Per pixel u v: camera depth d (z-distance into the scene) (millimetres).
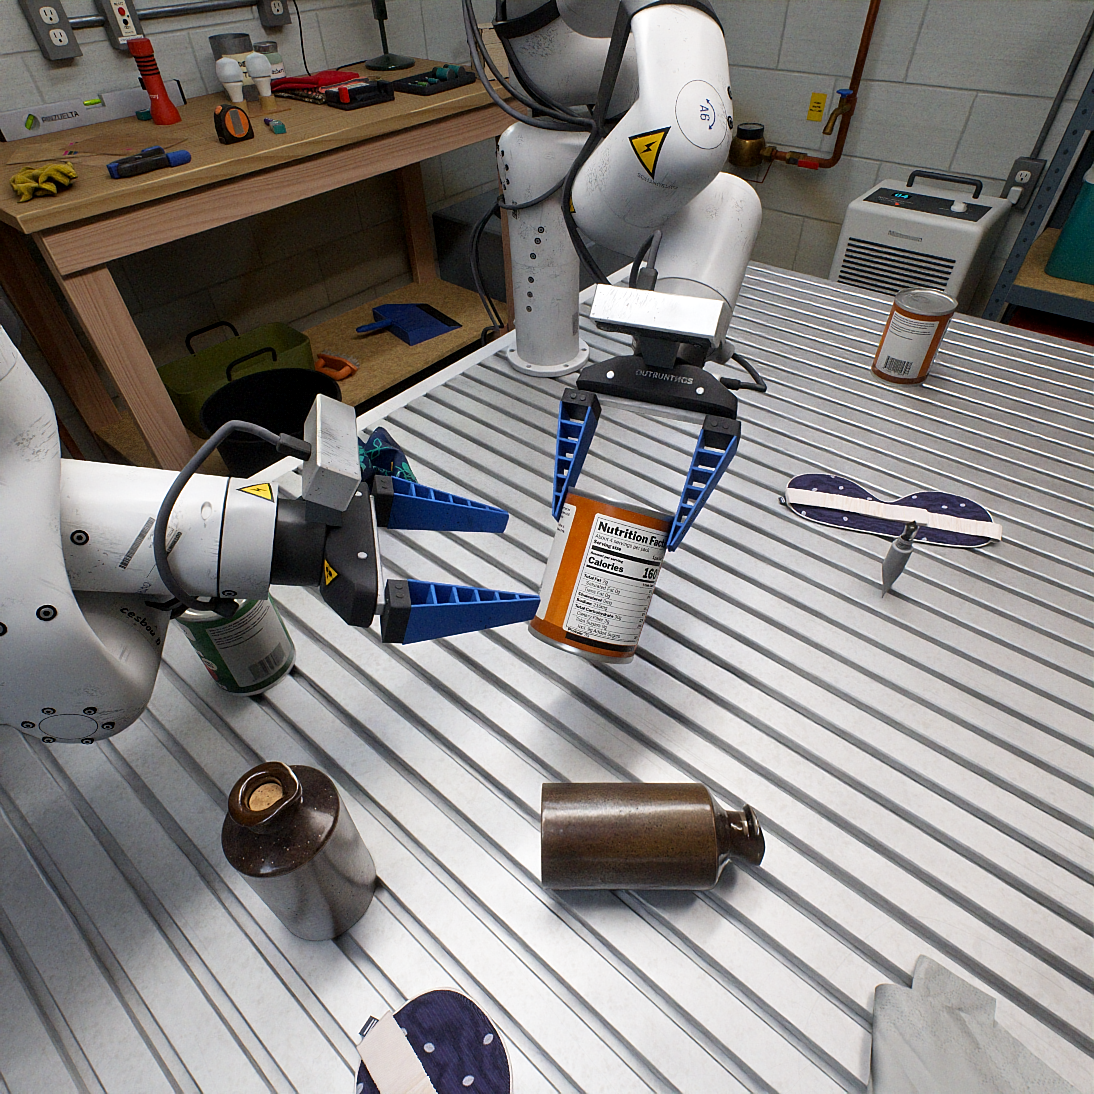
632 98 799
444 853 517
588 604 485
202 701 634
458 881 504
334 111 1719
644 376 522
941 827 522
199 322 2155
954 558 722
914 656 634
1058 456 839
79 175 1380
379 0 2004
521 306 963
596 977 457
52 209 1250
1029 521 759
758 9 2170
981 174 2030
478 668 647
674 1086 416
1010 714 599
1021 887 498
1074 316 1688
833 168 2273
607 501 480
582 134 827
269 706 628
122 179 1356
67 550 367
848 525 756
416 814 539
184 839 543
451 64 2109
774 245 2538
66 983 464
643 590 496
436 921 484
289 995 455
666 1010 453
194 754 583
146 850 526
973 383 962
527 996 450
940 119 2023
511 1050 430
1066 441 860
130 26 1680
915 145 2095
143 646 416
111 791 561
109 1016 450
